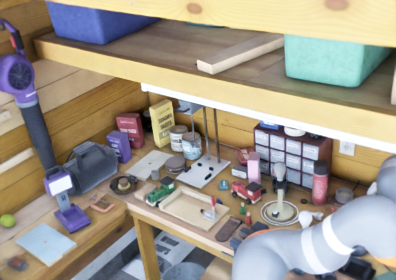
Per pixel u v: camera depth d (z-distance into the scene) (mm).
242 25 904
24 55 2150
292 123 1545
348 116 1407
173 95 1844
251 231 1991
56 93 2469
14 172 2392
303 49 1519
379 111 1352
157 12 1025
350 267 1900
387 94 1436
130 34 2198
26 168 2441
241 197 2361
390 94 1434
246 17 891
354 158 2300
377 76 1550
